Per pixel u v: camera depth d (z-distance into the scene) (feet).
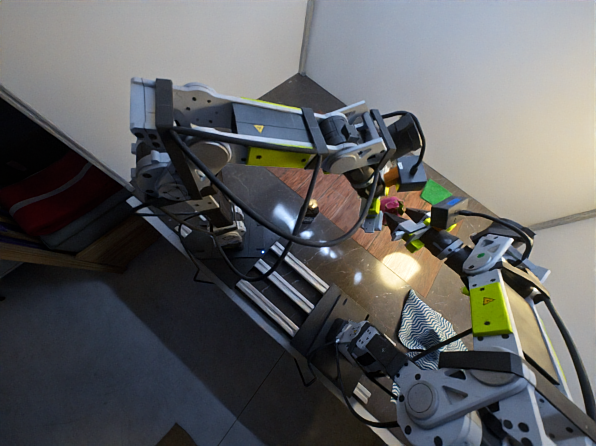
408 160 1.197
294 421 3.573
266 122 0.728
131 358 3.504
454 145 2.543
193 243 1.913
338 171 0.939
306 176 2.524
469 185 2.778
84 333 3.517
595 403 0.578
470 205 2.813
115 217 3.075
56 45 1.182
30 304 3.532
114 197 2.963
